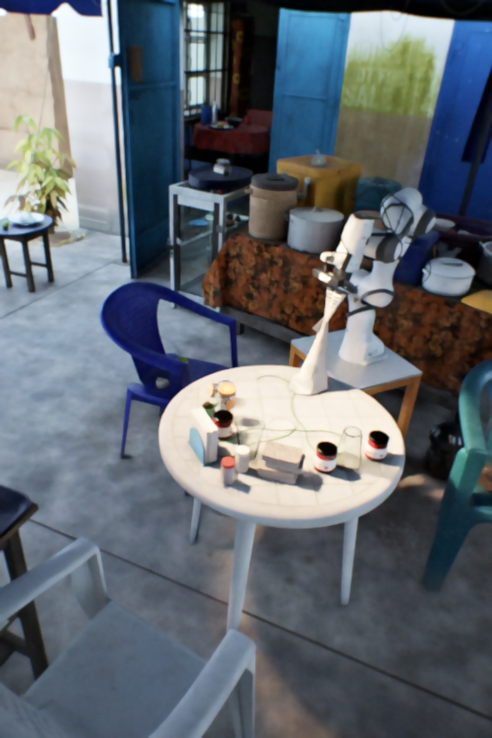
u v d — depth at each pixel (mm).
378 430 1695
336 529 2385
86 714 1302
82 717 1296
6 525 1326
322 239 3238
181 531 2325
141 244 4637
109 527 2322
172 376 2219
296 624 1987
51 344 3616
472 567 2253
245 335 3884
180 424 1795
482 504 1965
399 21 3803
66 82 5035
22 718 1030
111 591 2059
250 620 1990
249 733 1518
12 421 2898
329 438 1777
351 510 1518
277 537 2328
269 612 2022
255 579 2141
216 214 3639
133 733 1272
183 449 1688
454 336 2848
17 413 2960
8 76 7022
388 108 4074
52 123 7019
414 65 3885
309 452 1711
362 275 2278
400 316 3002
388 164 4250
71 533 2283
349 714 1733
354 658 1893
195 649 1885
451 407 2979
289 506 1510
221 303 3725
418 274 2928
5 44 6883
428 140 4061
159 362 2221
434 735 1695
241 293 3686
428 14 3302
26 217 4184
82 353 3540
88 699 1330
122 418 2975
